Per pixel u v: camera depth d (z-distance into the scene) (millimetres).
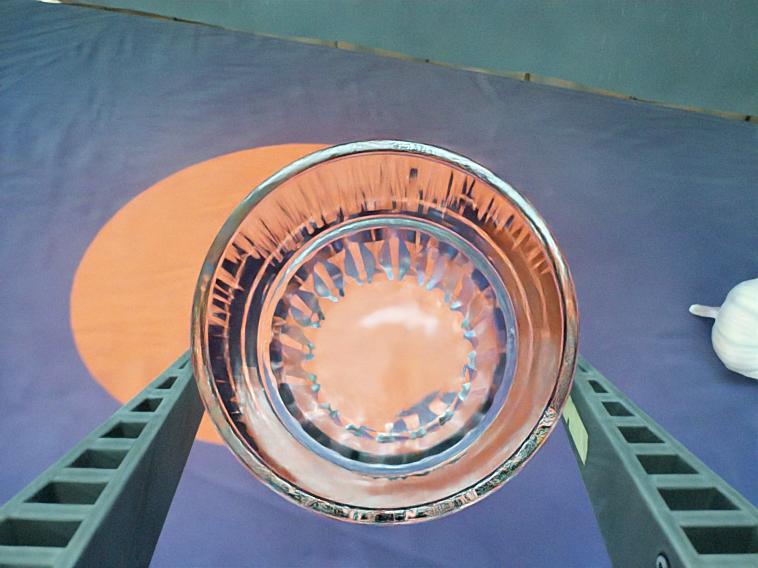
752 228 412
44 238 397
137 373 321
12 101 526
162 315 350
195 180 444
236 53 594
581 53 540
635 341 340
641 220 416
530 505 272
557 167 460
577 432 114
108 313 351
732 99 516
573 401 118
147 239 397
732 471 284
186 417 116
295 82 552
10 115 509
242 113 512
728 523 80
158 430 101
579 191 439
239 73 564
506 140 486
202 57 588
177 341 337
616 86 542
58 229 404
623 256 390
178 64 577
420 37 577
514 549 258
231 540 259
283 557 255
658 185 446
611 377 322
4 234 400
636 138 491
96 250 389
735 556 74
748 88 507
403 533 262
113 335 339
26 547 75
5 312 351
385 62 583
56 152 469
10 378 318
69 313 351
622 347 337
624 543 92
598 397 111
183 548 257
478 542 260
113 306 355
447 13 552
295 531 262
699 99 524
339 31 609
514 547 258
